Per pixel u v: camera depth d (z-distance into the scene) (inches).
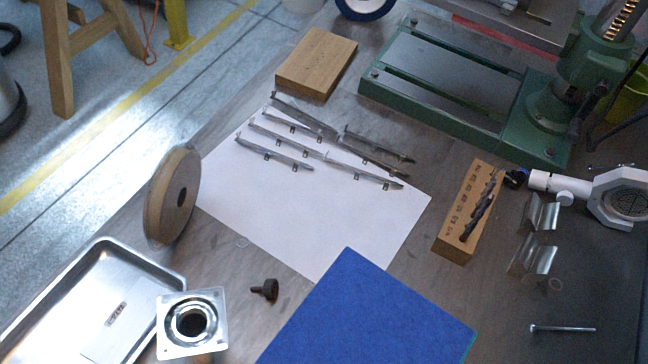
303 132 29.64
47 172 66.65
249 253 24.32
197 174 24.07
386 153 29.58
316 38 34.15
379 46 35.79
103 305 21.72
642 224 28.96
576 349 23.63
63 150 69.17
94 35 71.18
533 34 24.62
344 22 36.98
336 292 23.50
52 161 67.82
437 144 30.61
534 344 23.48
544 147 29.77
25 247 59.86
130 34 76.52
